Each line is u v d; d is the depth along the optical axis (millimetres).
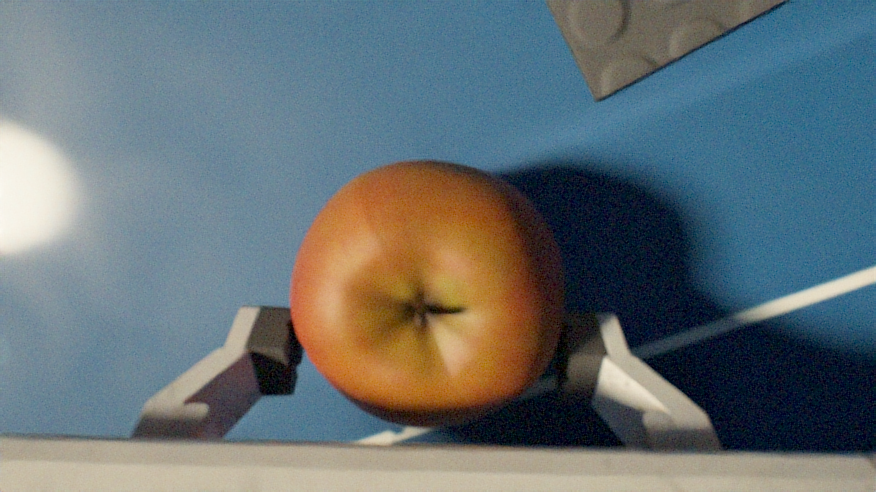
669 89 172
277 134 181
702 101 171
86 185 187
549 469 100
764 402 182
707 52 170
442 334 124
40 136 186
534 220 129
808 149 171
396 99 177
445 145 178
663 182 175
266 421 194
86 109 184
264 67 179
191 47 179
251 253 187
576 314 146
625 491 96
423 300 127
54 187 188
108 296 192
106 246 189
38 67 183
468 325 121
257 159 182
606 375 135
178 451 102
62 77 183
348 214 123
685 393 183
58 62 183
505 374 122
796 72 169
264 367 138
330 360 126
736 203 175
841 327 177
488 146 177
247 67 179
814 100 169
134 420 197
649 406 124
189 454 102
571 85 173
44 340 195
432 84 176
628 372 129
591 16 168
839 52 167
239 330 139
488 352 120
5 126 186
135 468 99
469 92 176
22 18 182
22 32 182
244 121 181
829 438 182
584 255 180
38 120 185
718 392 182
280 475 98
